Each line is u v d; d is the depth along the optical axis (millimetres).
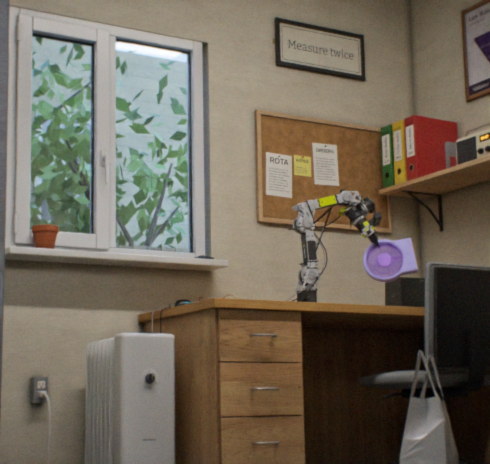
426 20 5515
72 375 4346
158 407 3996
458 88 5255
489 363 4273
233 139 4939
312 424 4857
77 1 4640
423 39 5525
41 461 4224
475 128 4851
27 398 4235
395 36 5565
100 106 4591
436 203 5335
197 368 4067
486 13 5105
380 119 5420
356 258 5194
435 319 4153
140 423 3948
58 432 4278
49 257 4253
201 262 4557
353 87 5363
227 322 3978
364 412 5018
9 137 4379
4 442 4161
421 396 3647
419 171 5036
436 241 5314
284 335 4099
